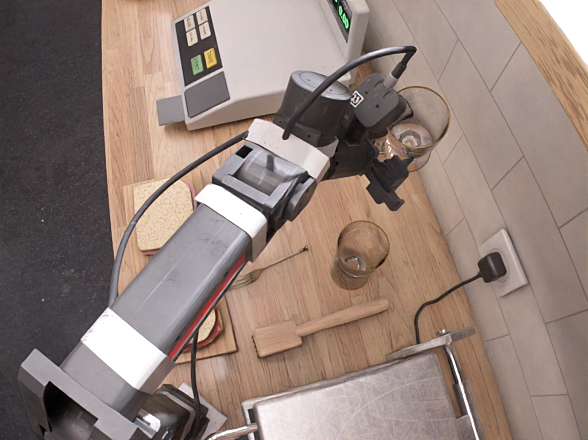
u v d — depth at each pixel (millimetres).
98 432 224
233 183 349
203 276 300
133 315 274
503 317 615
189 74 844
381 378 512
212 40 850
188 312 284
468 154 623
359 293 727
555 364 497
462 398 523
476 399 658
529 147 477
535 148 467
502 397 651
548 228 474
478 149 592
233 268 331
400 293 728
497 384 663
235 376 669
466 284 719
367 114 426
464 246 699
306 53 831
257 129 403
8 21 2208
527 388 572
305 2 891
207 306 314
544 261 493
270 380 668
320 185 804
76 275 1632
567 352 470
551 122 428
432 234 771
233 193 348
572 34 167
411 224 778
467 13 526
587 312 425
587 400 437
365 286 732
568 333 464
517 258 544
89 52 2091
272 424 489
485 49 512
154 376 266
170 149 828
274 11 878
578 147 395
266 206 340
